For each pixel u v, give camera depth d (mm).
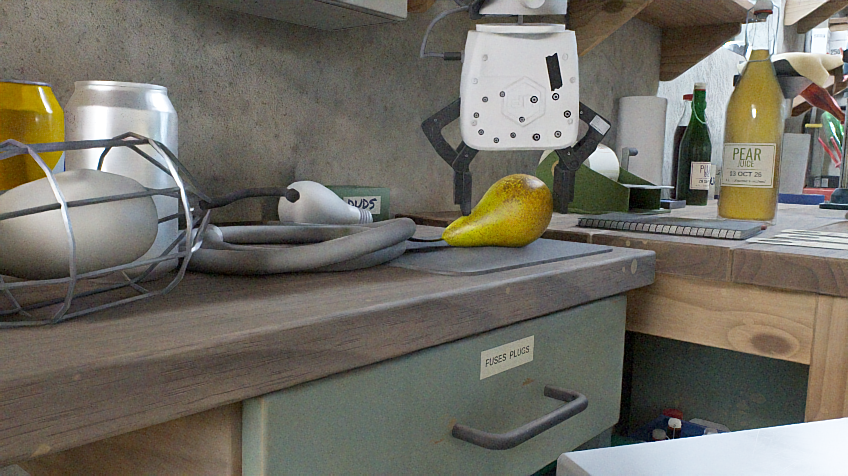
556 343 575
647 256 681
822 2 2520
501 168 1291
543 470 1140
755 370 1577
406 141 1086
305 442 374
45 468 522
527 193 631
